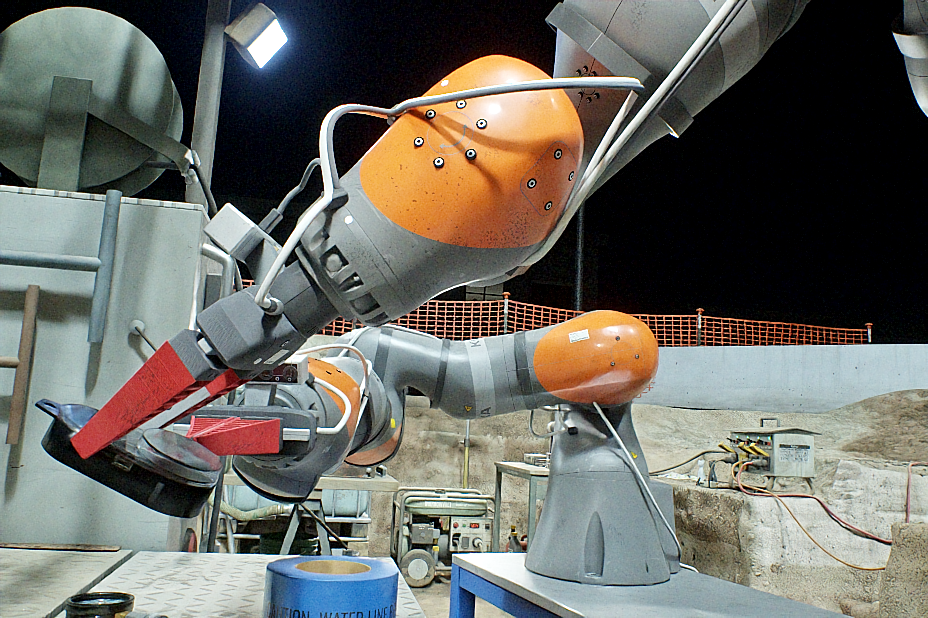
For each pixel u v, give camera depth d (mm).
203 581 1057
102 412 481
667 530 1318
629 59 512
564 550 1213
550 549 1231
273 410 712
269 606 768
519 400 1271
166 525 1279
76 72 1470
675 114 532
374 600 764
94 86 1472
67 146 1427
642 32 506
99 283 1270
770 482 3181
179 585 1024
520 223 503
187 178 1554
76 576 1039
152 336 1319
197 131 1652
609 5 514
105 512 1264
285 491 864
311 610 742
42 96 1451
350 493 5156
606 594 1108
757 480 3782
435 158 483
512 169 479
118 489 496
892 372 7817
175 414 556
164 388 466
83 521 1255
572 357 1230
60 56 1468
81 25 1485
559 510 1250
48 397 1273
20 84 1446
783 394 8283
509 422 7209
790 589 2956
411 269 497
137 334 1311
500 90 441
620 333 1228
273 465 790
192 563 1178
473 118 484
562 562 1205
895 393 6591
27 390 1269
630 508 1226
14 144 1429
